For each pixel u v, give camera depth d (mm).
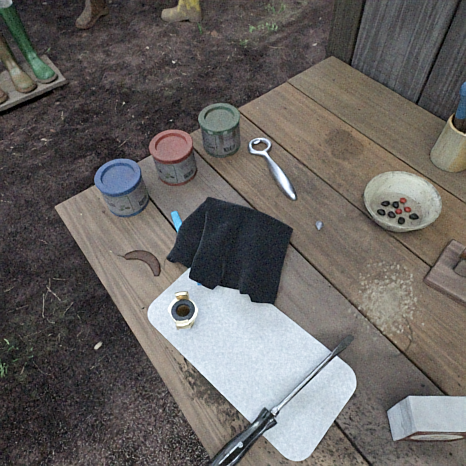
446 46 765
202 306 609
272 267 632
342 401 523
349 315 595
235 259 647
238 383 542
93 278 1591
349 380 538
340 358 559
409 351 561
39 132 2110
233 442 482
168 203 736
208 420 522
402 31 821
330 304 606
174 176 736
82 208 739
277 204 722
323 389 533
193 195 744
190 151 714
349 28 918
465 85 641
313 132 826
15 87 2224
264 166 778
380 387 535
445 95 818
